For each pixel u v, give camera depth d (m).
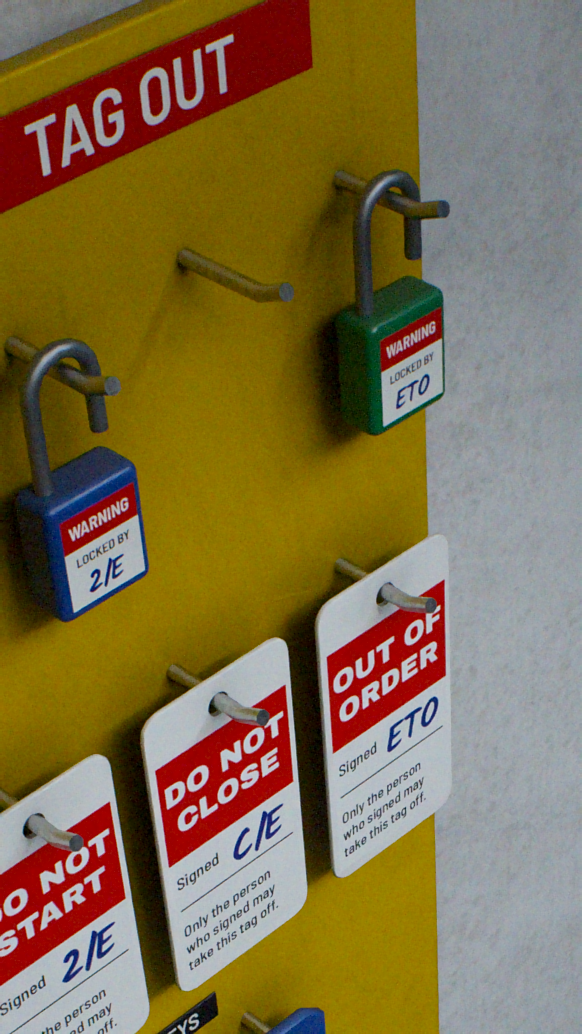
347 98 0.705
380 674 0.842
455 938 1.067
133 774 0.803
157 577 0.758
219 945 0.855
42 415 0.679
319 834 0.912
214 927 0.847
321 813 0.906
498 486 0.901
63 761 0.771
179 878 0.814
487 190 0.799
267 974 0.937
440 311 0.745
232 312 0.718
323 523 0.810
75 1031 0.815
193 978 0.854
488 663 0.964
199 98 0.656
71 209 0.645
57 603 0.685
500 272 0.830
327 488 0.801
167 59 0.639
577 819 1.097
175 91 0.648
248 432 0.754
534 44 0.776
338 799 0.865
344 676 0.826
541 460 0.914
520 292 0.845
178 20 0.636
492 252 0.820
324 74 0.691
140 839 0.826
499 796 1.029
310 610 0.831
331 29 0.683
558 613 0.985
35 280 0.649
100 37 0.619
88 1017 0.816
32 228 0.638
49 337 0.665
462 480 0.880
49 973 0.785
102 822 0.764
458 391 0.849
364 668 0.833
